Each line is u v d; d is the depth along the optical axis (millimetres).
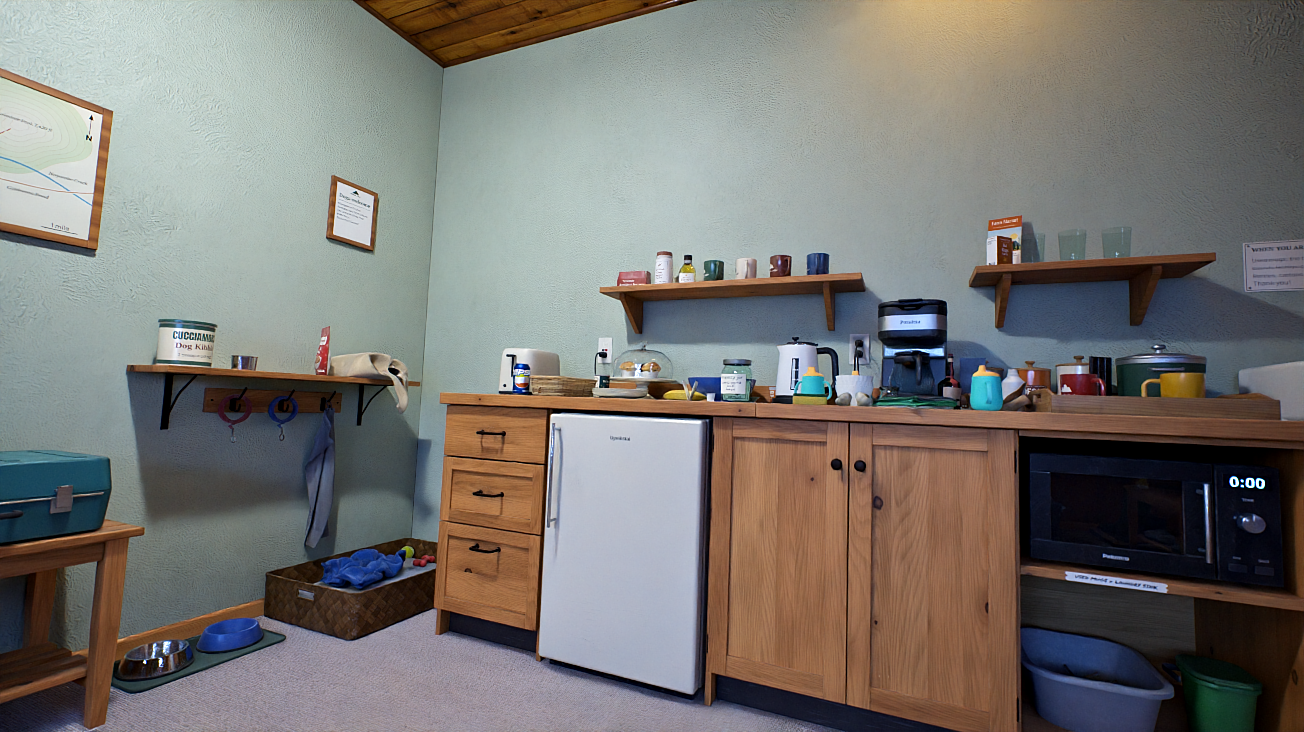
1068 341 1865
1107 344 1822
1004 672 1380
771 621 1619
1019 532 1564
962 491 1456
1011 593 1388
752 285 2096
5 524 1315
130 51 1862
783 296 2255
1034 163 1946
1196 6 1803
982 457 1444
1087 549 1379
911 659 1470
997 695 1382
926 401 1507
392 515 2819
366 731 1491
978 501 1440
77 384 1746
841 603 1541
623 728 1549
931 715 1434
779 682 1588
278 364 2304
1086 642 1643
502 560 2007
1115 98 1869
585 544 1839
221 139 2110
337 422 2545
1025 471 1489
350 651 1950
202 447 2057
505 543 1997
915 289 2064
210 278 2079
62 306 1715
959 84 2062
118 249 1836
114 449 1828
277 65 2296
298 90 2376
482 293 2873
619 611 1771
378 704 1623
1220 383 1703
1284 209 1679
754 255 2318
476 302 2885
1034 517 1427
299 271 2383
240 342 2173
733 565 1676
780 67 2341
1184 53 1805
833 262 2190
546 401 1949
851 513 1550
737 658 1641
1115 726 1363
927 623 1463
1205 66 1781
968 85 2050
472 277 2909
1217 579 1341
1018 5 2006
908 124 2121
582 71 2740
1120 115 1860
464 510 2088
